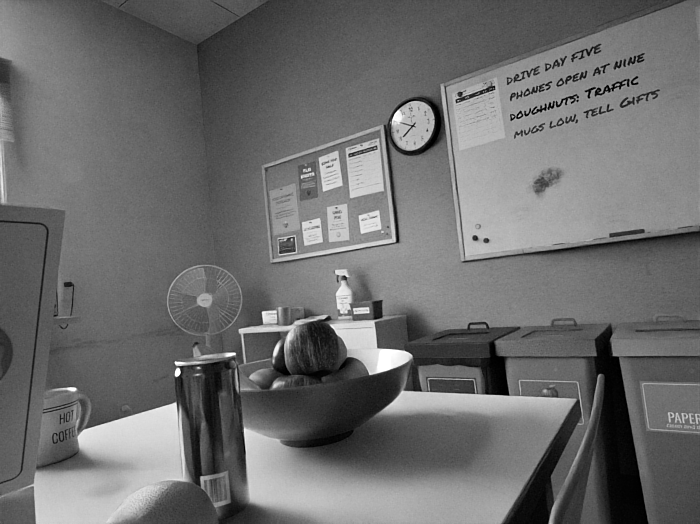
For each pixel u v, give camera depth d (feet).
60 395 2.063
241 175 9.752
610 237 5.670
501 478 1.419
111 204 8.459
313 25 8.594
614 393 5.852
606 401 5.134
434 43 7.210
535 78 6.322
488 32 6.724
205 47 10.384
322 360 1.868
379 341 6.762
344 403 1.660
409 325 7.510
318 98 8.544
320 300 8.564
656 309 5.589
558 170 6.167
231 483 1.310
